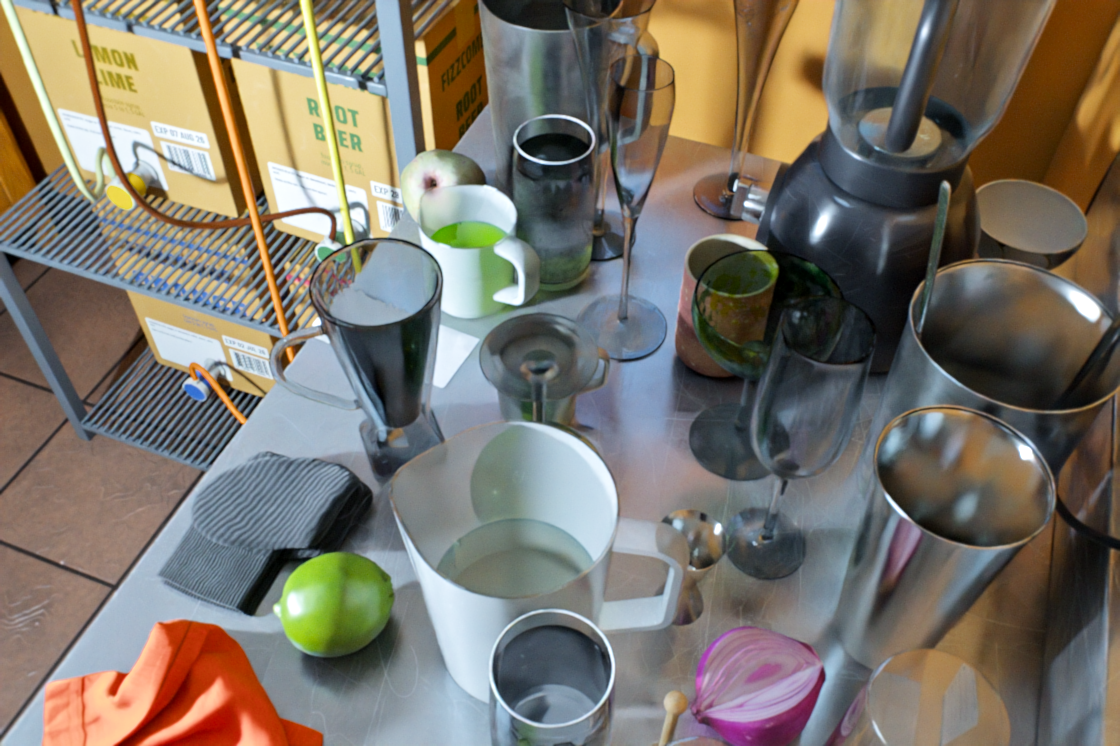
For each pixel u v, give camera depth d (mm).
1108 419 675
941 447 593
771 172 991
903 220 722
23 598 1677
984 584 555
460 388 806
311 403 793
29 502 1801
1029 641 670
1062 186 1202
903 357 646
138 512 1790
